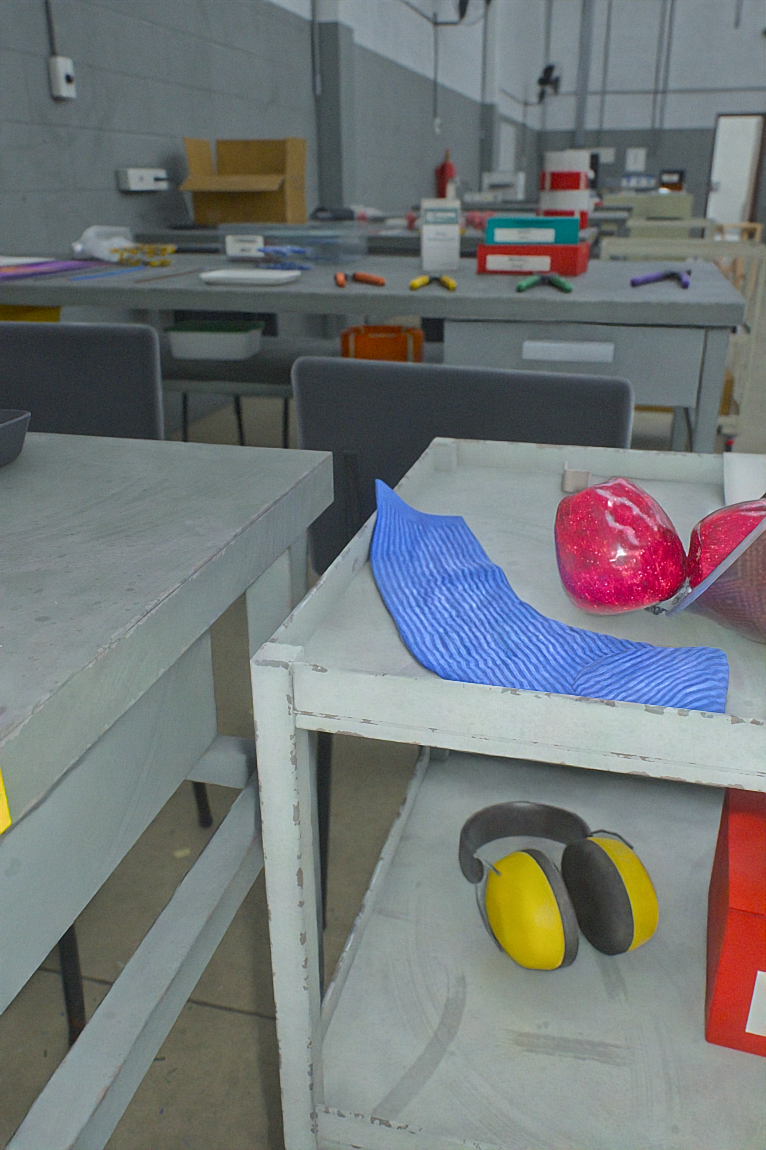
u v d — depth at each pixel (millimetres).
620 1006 678
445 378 966
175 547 460
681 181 15447
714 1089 615
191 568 435
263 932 1367
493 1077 624
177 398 4117
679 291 1535
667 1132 588
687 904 773
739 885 618
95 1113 427
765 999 618
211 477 570
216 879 566
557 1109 602
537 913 668
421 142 8031
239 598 2470
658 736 418
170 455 617
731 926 605
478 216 3711
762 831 670
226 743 704
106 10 3314
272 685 459
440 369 972
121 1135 1076
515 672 487
